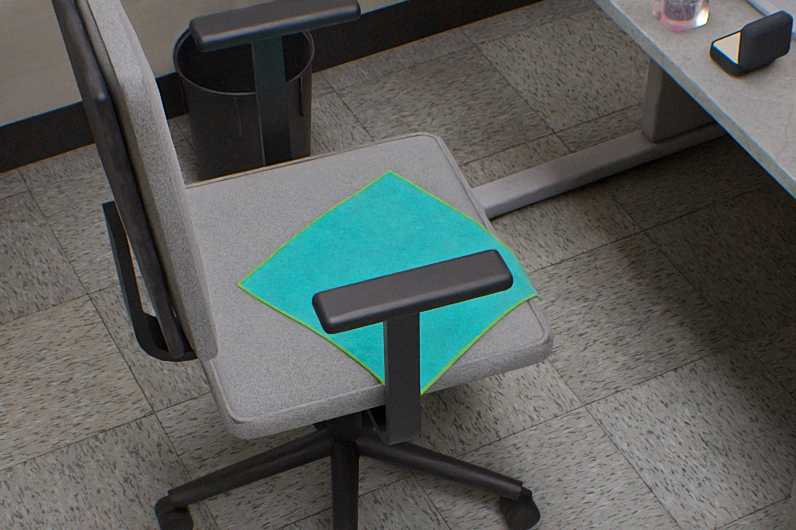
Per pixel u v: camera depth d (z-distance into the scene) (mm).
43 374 2768
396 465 2526
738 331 2817
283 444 2525
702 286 2888
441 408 2710
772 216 3003
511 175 3022
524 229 2987
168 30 3062
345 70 3292
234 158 2935
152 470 2631
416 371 2039
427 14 3318
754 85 2077
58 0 1828
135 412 2711
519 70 3287
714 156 3113
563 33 3364
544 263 2929
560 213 3013
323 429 2527
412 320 1972
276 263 2254
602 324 2831
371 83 3264
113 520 2567
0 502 2592
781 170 1978
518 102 3222
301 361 2137
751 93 2066
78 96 3068
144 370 2771
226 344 2166
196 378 2758
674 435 2669
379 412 2189
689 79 2090
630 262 2929
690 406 2709
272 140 2437
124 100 1713
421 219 2315
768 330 2819
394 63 3305
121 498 2595
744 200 3032
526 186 3001
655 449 2650
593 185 3062
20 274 2924
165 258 1896
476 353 2164
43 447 2664
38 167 3110
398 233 2291
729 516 2561
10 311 2864
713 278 2901
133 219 1840
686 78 2095
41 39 2949
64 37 2017
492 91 3244
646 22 2164
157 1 3008
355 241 2276
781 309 2851
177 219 1840
